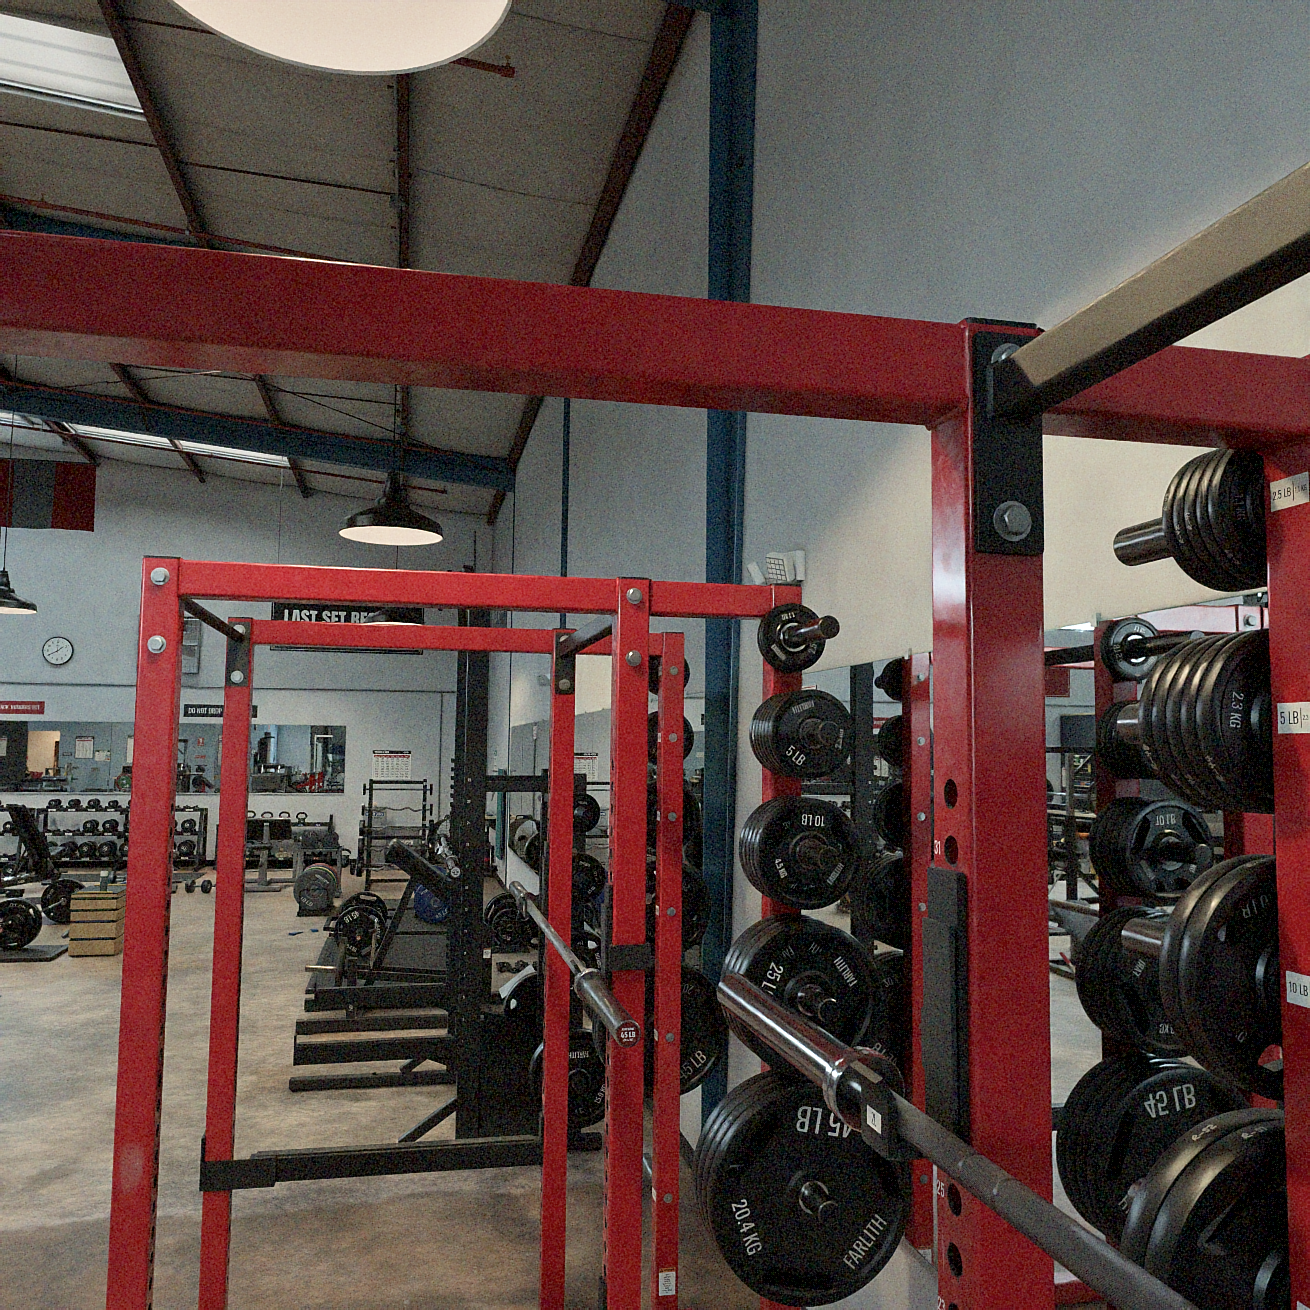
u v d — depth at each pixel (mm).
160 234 9338
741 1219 2371
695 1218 4628
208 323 883
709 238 5231
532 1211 4679
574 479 9596
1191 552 1226
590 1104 5279
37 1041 7234
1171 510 1244
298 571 2450
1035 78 2526
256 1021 7824
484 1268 4163
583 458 9120
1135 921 1387
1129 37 2192
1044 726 1011
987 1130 969
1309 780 1094
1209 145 1960
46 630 17409
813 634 2442
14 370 13653
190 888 14451
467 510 18686
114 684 17534
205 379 13029
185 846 16939
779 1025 1248
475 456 15189
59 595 17487
